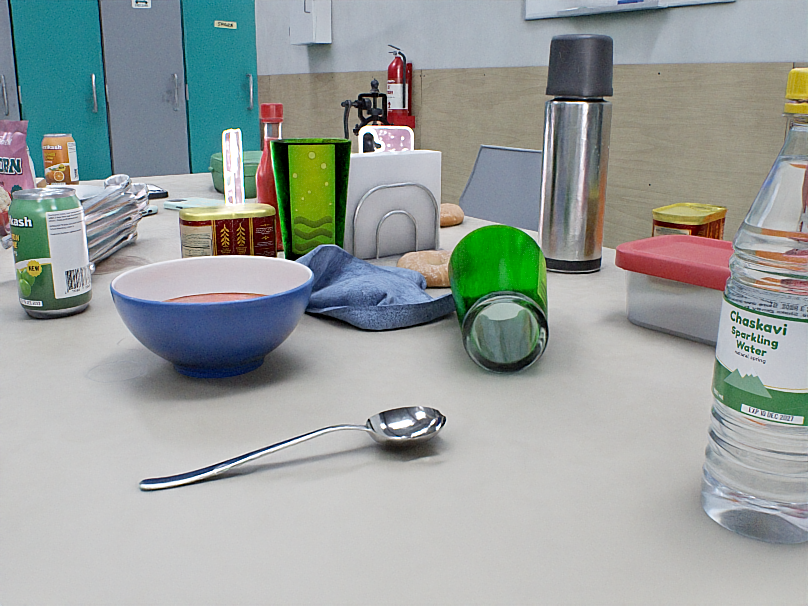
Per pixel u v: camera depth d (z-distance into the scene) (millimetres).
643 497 396
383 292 670
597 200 858
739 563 339
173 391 532
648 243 703
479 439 462
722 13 2881
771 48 2732
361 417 492
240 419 488
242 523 371
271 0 6422
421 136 4763
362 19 5186
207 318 503
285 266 623
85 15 2704
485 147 1978
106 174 2876
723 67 2907
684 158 3126
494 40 4050
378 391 535
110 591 318
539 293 576
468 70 4267
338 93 5615
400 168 928
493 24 4037
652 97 3219
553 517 378
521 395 529
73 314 707
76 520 371
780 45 2701
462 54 4302
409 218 953
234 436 464
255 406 508
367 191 906
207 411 500
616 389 540
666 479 414
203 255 771
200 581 326
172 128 2966
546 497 396
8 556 340
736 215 2955
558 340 645
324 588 323
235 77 3048
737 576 329
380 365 585
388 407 508
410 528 368
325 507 386
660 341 643
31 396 520
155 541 355
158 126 2936
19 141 1024
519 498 395
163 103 2925
